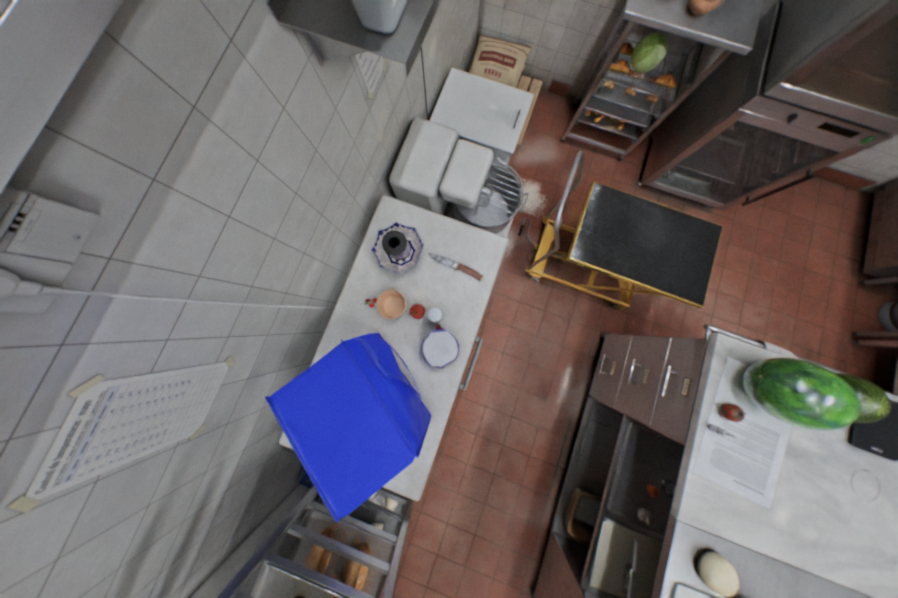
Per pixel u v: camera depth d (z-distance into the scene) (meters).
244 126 0.552
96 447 0.492
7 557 0.426
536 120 2.116
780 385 0.829
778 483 0.937
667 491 1.289
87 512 0.517
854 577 0.896
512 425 1.795
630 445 1.319
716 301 1.908
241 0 0.471
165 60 0.404
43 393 0.401
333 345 1.029
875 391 0.828
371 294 1.057
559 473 1.751
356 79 0.837
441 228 1.095
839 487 0.935
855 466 0.944
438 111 1.517
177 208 0.487
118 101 0.373
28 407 0.391
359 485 0.662
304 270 0.918
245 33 0.495
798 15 1.133
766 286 1.922
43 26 0.145
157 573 0.746
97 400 0.468
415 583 1.666
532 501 1.729
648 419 1.207
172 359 0.575
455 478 1.750
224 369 0.723
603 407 1.698
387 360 0.820
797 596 0.888
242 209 0.613
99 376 0.459
